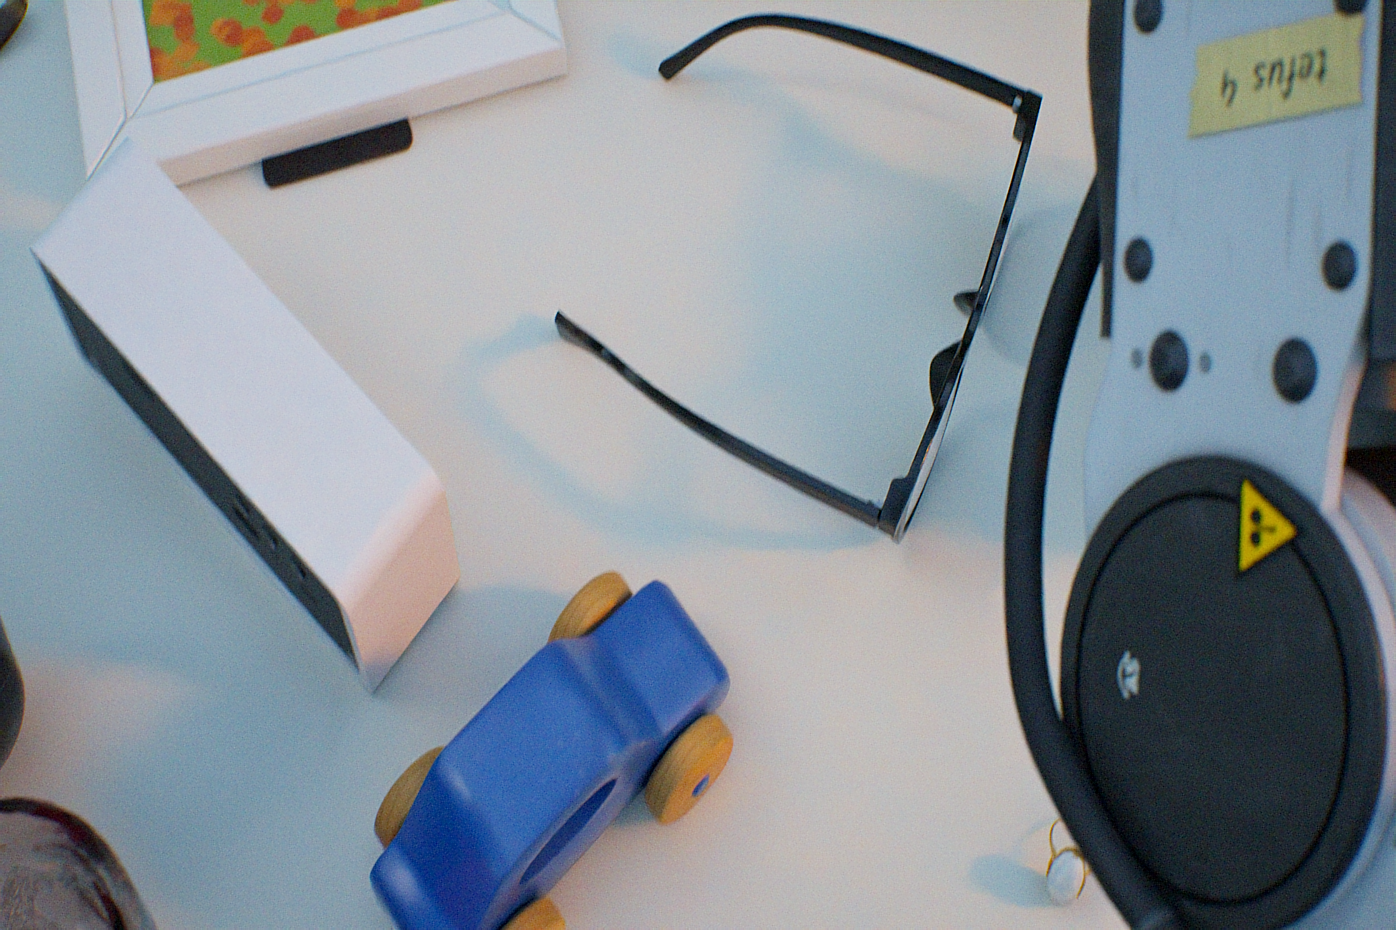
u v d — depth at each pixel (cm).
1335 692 28.4
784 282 72.3
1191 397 30.4
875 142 74.3
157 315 63.8
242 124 72.2
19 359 71.0
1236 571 29.5
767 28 75.8
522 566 68.7
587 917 64.9
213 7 74.5
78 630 67.8
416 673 67.5
